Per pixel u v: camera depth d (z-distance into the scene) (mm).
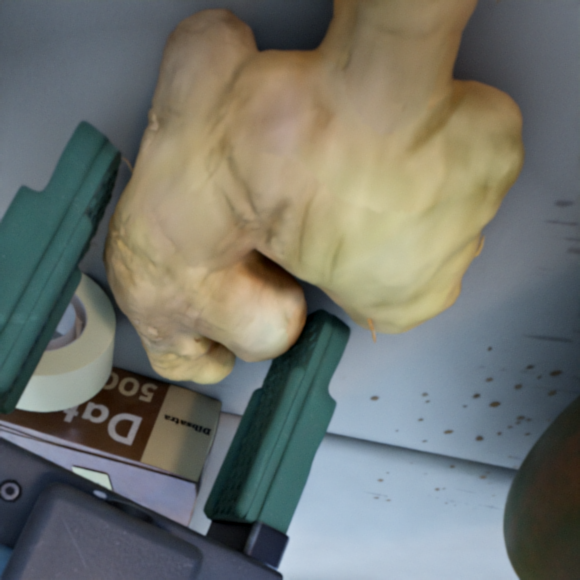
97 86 107
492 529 224
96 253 148
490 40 84
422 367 152
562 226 106
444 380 154
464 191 84
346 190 84
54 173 97
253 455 128
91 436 176
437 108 79
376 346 149
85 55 103
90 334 144
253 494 116
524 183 101
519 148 83
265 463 117
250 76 81
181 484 178
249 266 113
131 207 101
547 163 97
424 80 75
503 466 185
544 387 146
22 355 95
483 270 120
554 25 81
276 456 118
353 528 263
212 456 236
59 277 98
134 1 93
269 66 80
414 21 68
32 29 101
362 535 267
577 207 102
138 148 117
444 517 227
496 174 83
